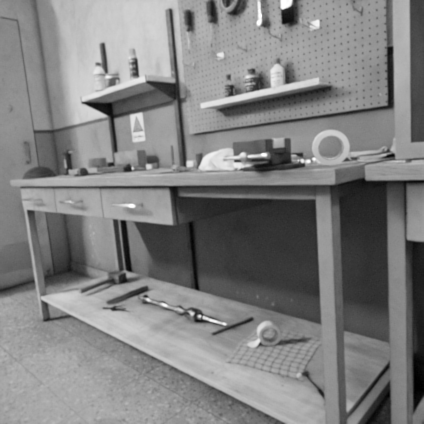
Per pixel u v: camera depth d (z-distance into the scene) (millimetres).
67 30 2701
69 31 2684
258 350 1405
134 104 2294
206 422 1276
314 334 1494
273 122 1633
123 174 1505
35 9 2976
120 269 2579
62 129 2991
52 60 2926
